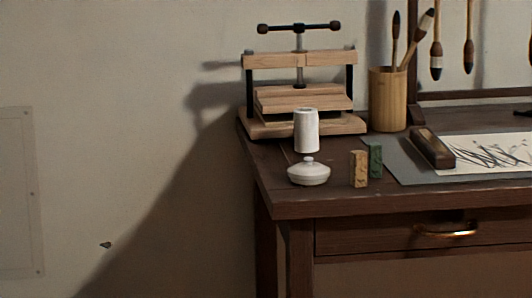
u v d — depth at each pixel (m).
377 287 2.483
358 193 1.836
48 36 2.256
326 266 2.456
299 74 2.219
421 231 1.863
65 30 2.257
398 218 1.876
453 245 1.901
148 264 2.403
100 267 2.392
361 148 2.092
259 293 2.370
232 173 2.376
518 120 2.264
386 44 2.347
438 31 2.222
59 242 2.367
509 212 1.898
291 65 2.199
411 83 2.272
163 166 2.353
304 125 2.052
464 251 1.908
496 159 1.992
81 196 2.347
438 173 1.914
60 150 2.317
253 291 2.449
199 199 2.381
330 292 2.472
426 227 1.886
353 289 2.477
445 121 2.269
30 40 2.253
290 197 1.823
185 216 2.387
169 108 2.324
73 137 2.314
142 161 2.345
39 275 2.377
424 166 1.962
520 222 1.905
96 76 2.288
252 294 2.451
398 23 2.226
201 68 2.311
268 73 2.331
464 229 1.896
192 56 2.302
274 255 2.353
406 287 2.492
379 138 2.144
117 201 2.360
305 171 1.872
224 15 2.289
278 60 2.193
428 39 2.356
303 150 2.065
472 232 1.856
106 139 2.324
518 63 2.394
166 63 2.299
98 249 2.381
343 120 2.177
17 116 2.286
